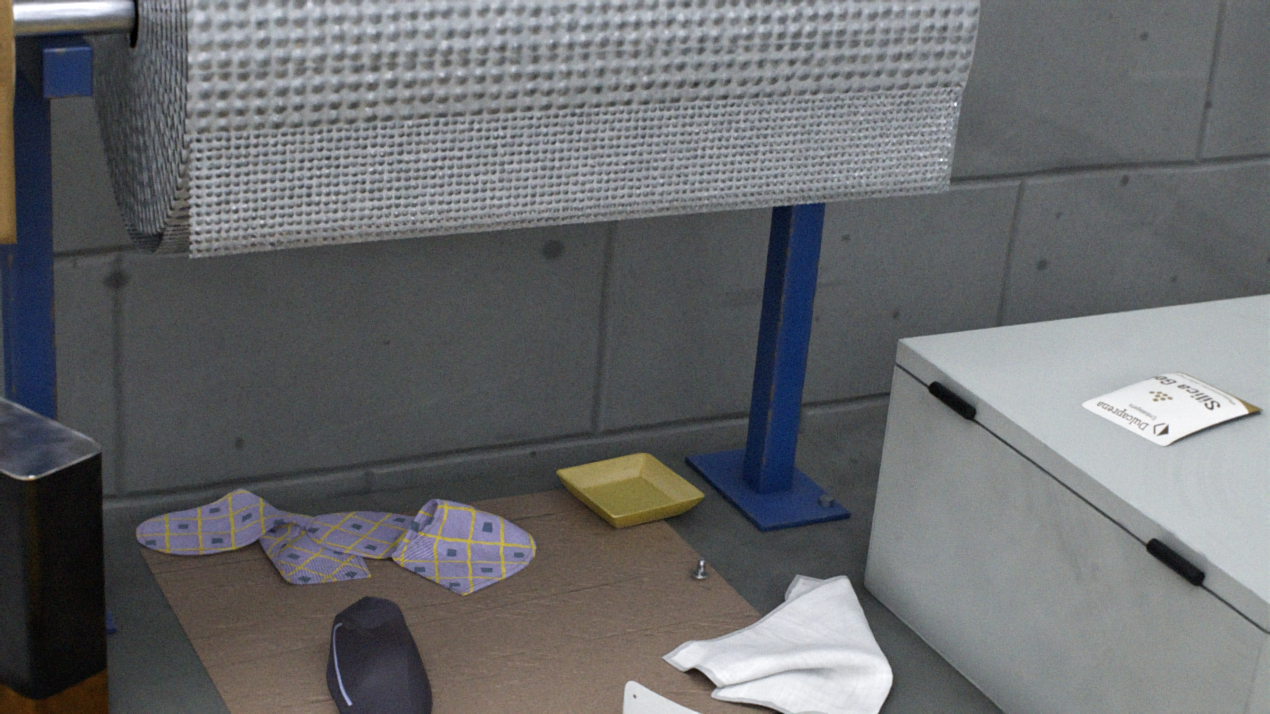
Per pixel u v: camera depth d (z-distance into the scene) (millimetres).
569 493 1710
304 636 1476
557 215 1719
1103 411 1435
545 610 1537
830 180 1823
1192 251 2042
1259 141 2025
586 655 1485
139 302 1590
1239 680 1238
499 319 1733
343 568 1564
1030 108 1887
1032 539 1409
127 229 1563
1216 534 1283
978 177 1891
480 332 1730
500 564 1589
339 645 1421
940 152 1862
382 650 1385
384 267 1669
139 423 1628
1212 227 2041
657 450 1853
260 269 1623
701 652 1488
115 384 1607
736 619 1547
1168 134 1971
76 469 1273
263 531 1585
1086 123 1922
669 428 1850
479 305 1720
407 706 1370
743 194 1789
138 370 1611
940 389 1473
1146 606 1309
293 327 1654
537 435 1793
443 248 1685
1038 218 1940
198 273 1602
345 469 1724
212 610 1497
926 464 1513
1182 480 1349
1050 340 1550
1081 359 1521
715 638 1520
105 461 1627
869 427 1873
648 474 1731
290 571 1552
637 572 1600
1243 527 1294
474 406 1755
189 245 1590
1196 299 2069
